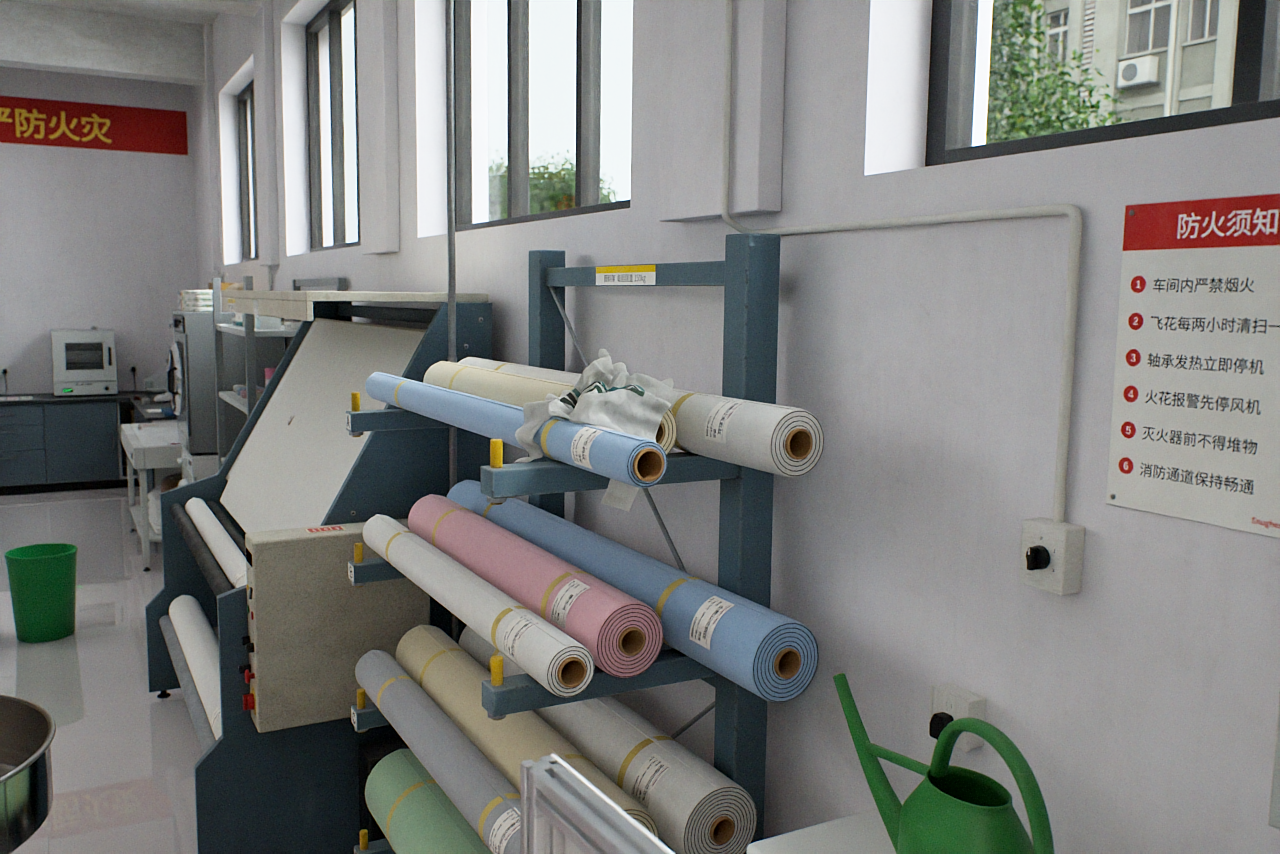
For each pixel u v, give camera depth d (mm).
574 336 2836
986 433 1726
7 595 6419
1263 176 1315
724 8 2218
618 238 2802
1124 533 1510
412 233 4368
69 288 10114
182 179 10473
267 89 6733
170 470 8378
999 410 1700
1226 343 1363
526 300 3360
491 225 3988
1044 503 1631
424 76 4248
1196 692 1425
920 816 1448
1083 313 1553
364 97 4690
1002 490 1702
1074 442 1577
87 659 5326
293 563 3105
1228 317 1359
